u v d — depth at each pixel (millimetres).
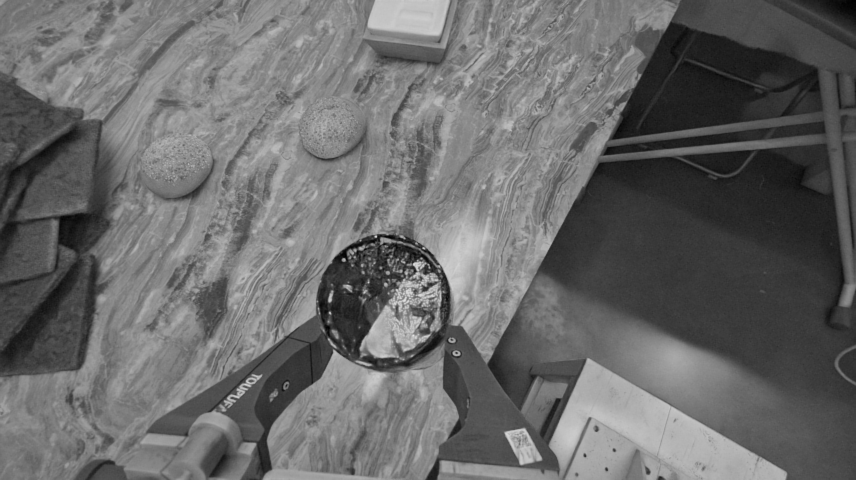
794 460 947
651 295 1111
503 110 422
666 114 1329
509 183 389
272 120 437
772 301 1085
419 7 456
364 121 411
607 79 429
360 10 492
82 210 356
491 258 362
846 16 117
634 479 528
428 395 322
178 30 499
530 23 466
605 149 1261
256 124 436
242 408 143
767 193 1202
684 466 560
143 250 388
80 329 350
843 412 977
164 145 388
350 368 334
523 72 439
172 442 129
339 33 479
